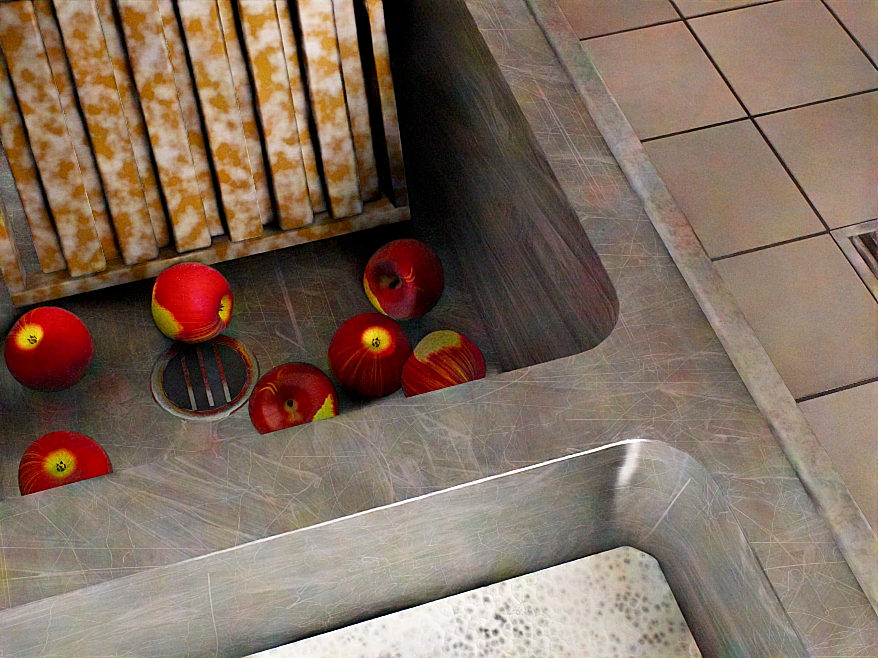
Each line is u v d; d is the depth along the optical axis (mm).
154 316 1107
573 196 864
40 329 1077
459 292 1195
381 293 1139
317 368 1056
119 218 1144
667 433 742
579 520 801
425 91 1190
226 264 1212
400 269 1117
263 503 708
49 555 685
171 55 1108
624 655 791
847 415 1833
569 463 738
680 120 2228
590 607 811
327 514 704
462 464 726
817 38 2379
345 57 1157
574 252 875
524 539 797
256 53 1107
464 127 1083
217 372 1130
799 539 699
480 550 790
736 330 782
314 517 703
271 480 717
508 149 972
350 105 1182
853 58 2343
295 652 788
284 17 1122
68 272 1173
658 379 767
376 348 1080
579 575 825
